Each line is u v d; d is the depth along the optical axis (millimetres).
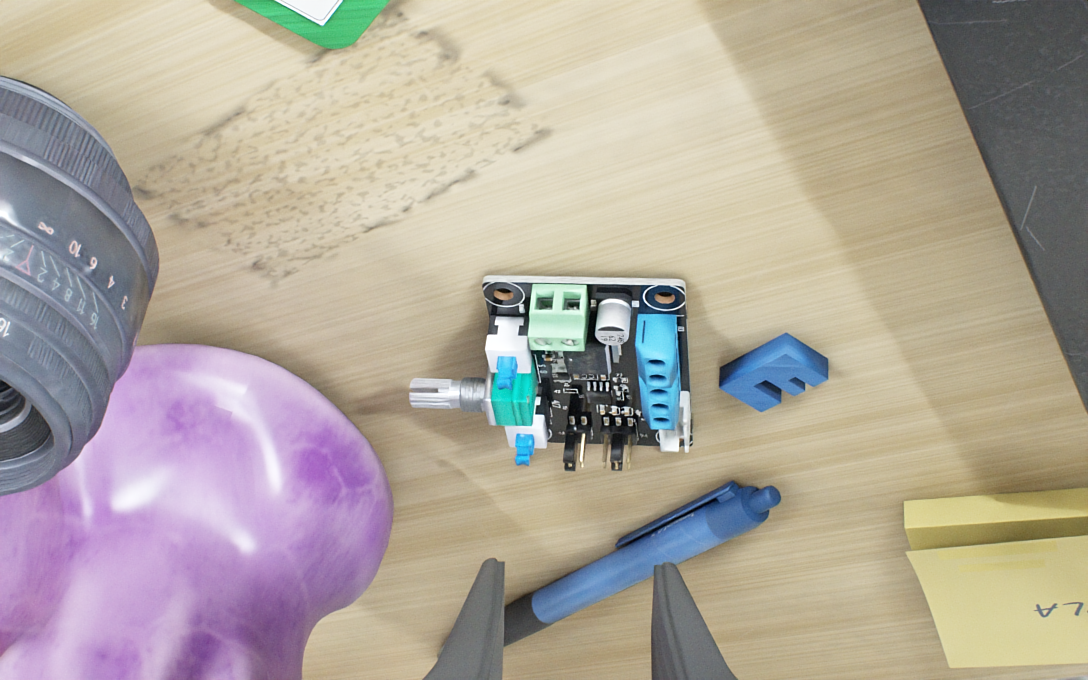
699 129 247
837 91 236
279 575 311
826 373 293
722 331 292
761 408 303
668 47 232
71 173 234
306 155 263
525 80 242
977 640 374
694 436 324
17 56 250
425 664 444
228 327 309
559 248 276
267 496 308
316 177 267
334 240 282
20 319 221
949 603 359
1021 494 328
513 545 375
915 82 233
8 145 230
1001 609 359
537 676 443
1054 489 326
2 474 252
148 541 301
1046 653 376
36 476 246
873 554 359
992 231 259
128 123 261
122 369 253
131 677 283
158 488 305
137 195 277
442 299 293
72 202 232
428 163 261
